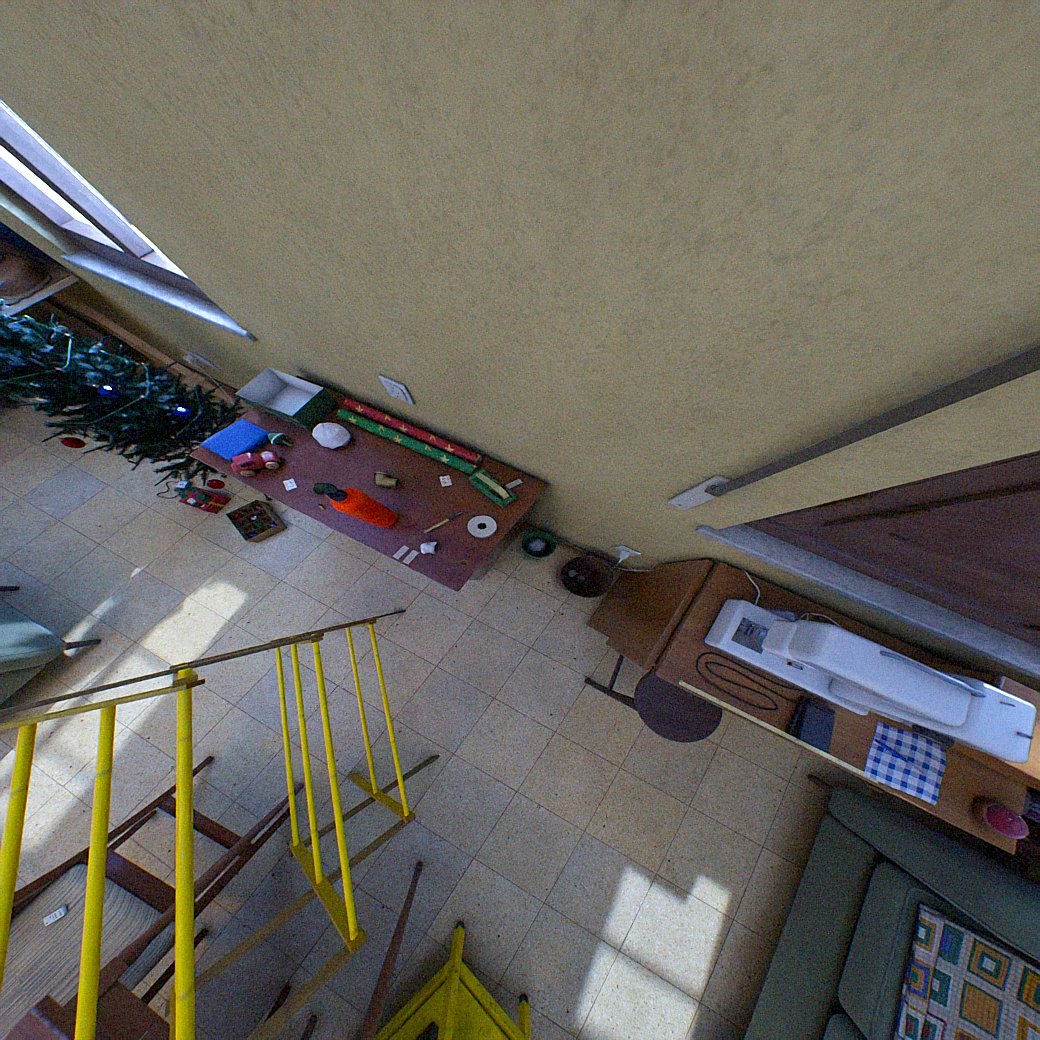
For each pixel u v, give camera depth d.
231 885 1.146
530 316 0.384
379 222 0.359
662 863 1.184
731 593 0.797
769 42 0.159
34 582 1.504
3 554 1.547
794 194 0.201
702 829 1.220
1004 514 0.371
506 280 0.353
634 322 0.330
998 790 0.664
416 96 0.241
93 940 0.385
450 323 0.462
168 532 1.597
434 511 0.841
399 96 0.246
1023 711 0.474
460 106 0.235
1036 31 0.131
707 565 0.844
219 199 0.442
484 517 0.808
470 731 1.320
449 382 0.624
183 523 1.614
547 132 0.226
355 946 0.611
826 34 0.151
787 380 0.313
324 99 0.271
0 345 0.777
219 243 0.542
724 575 0.813
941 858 0.858
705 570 0.839
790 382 0.314
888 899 0.879
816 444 0.339
